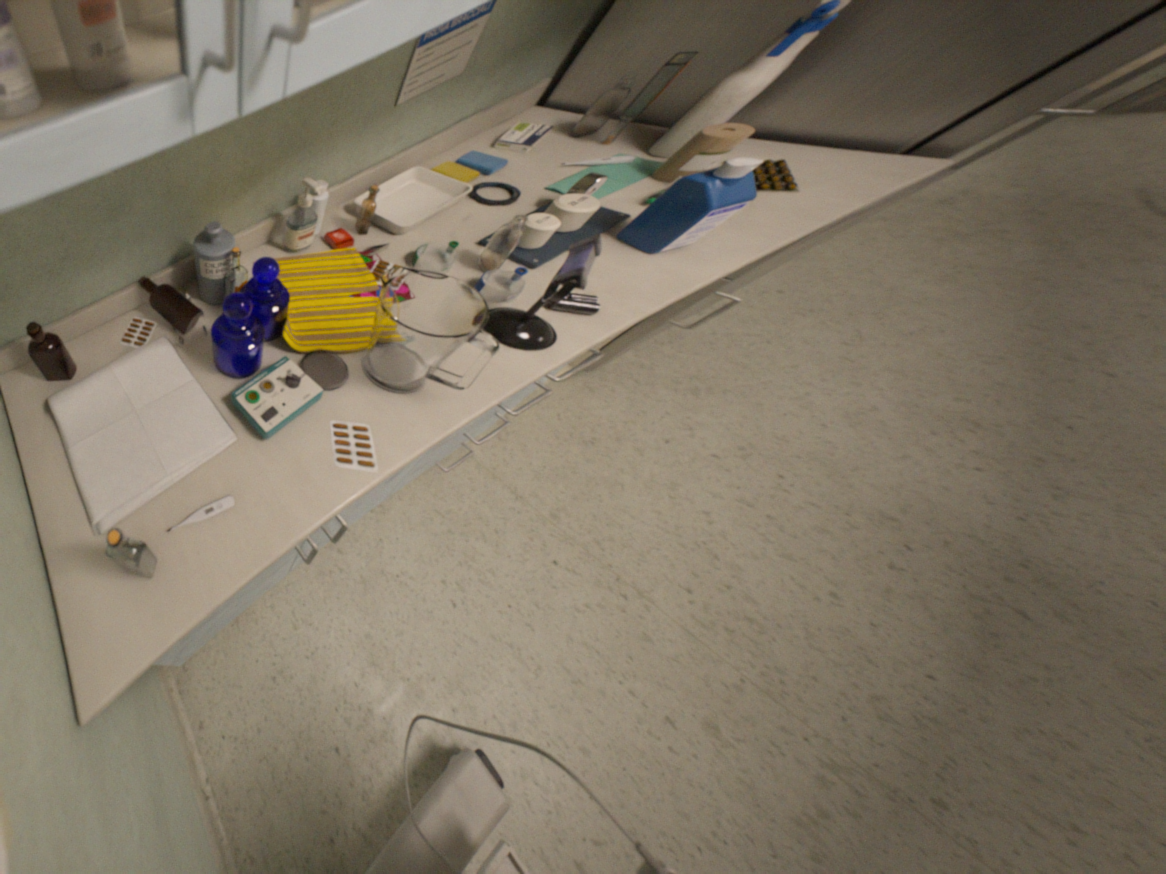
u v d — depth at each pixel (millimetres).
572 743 1131
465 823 980
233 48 318
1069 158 2122
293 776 1118
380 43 444
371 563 1353
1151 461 1469
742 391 1619
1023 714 1188
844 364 1660
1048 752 1161
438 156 1260
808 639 1240
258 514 665
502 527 1390
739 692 1184
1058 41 918
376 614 1277
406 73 993
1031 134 2224
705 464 1479
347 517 1095
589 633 1239
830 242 1984
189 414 783
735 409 1582
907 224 2002
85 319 940
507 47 1132
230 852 1071
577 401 1630
